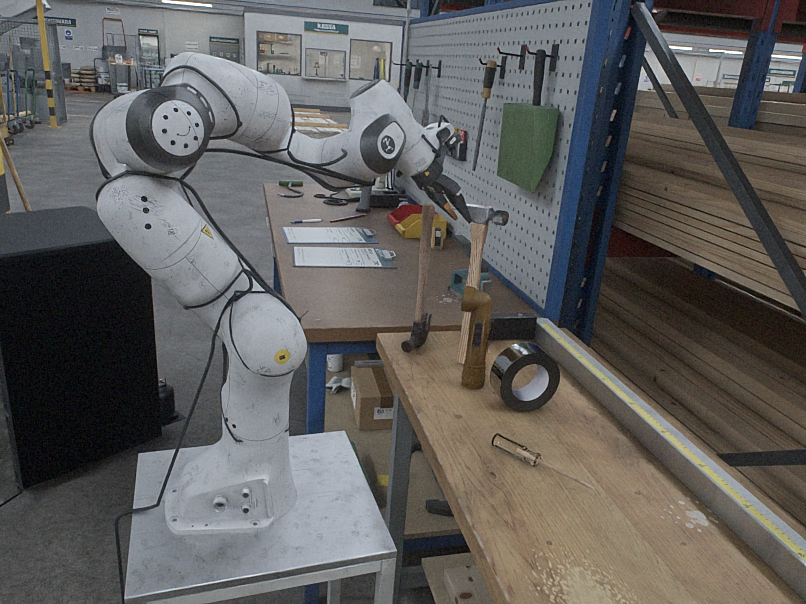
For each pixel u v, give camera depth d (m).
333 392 2.642
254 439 1.056
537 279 1.767
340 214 2.718
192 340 3.581
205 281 0.923
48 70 11.267
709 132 1.520
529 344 1.236
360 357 2.989
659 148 2.275
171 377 3.164
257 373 0.950
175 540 1.045
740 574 0.871
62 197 6.572
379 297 1.792
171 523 1.069
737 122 3.199
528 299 1.820
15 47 11.588
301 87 19.345
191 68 0.877
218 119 0.921
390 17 22.504
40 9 10.930
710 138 1.517
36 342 2.108
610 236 2.072
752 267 1.518
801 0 3.043
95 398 2.319
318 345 1.607
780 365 2.213
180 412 2.867
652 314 2.648
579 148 1.552
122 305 2.295
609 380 1.295
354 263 2.062
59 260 2.089
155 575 0.974
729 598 0.829
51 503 2.251
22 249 2.016
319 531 1.088
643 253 2.123
